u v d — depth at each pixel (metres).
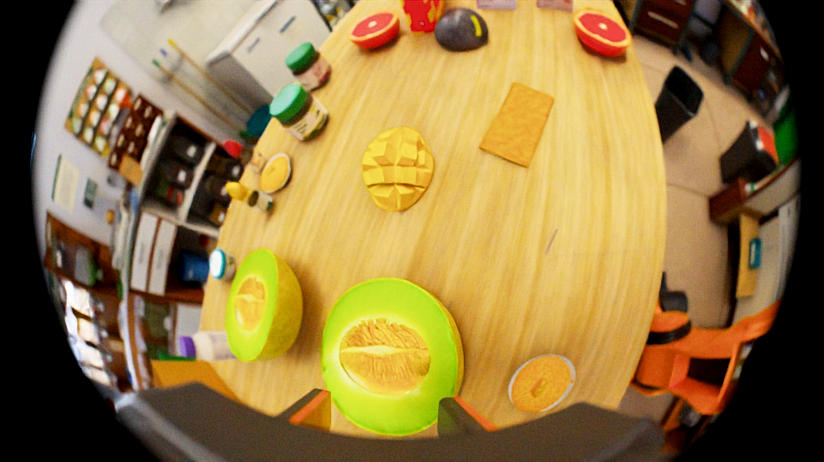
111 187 0.698
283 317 0.198
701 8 0.613
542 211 0.243
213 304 0.318
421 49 0.404
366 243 0.287
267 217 0.352
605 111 0.261
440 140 0.315
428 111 0.340
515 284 0.222
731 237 0.483
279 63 1.468
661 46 1.114
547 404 0.141
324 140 0.377
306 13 1.513
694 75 0.917
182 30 0.990
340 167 0.344
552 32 0.343
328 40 0.529
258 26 1.190
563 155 0.259
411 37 0.429
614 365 0.143
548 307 0.201
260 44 1.263
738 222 0.432
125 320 0.523
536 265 0.223
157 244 0.831
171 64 1.021
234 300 0.236
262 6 1.215
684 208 0.739
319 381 0.224
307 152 0.379
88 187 0.433
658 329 0.246
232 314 0.222
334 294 0.271
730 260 0.439
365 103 0.383
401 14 0.484
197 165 1.203
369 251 0.282
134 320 0.614
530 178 0.262
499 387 0.178
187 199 1.103
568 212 0.233
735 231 0.471
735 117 0.627
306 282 0.287
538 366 0.166
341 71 0.445
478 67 0.349
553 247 0.225
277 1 1.198
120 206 0.662
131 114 0.723
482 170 0.282
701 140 0.785
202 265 1.278
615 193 0.221
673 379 0.129
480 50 0.364
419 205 0.288
